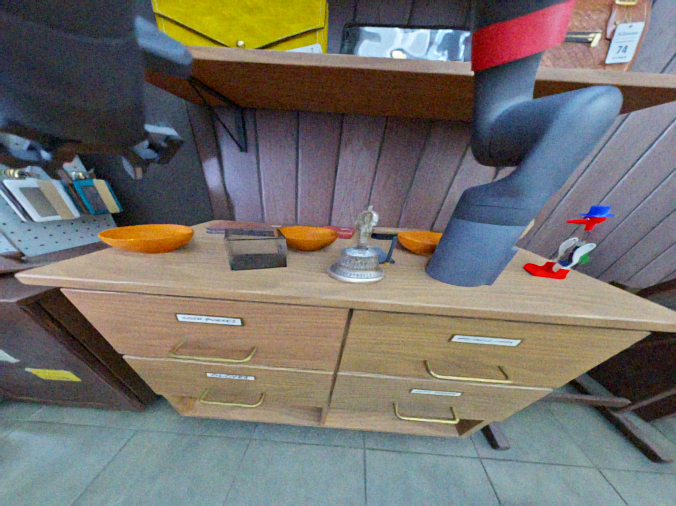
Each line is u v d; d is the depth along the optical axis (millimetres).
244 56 299
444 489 595
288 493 568
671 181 557
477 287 336
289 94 410
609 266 724
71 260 335
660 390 698
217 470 602
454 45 358
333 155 562
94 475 577
